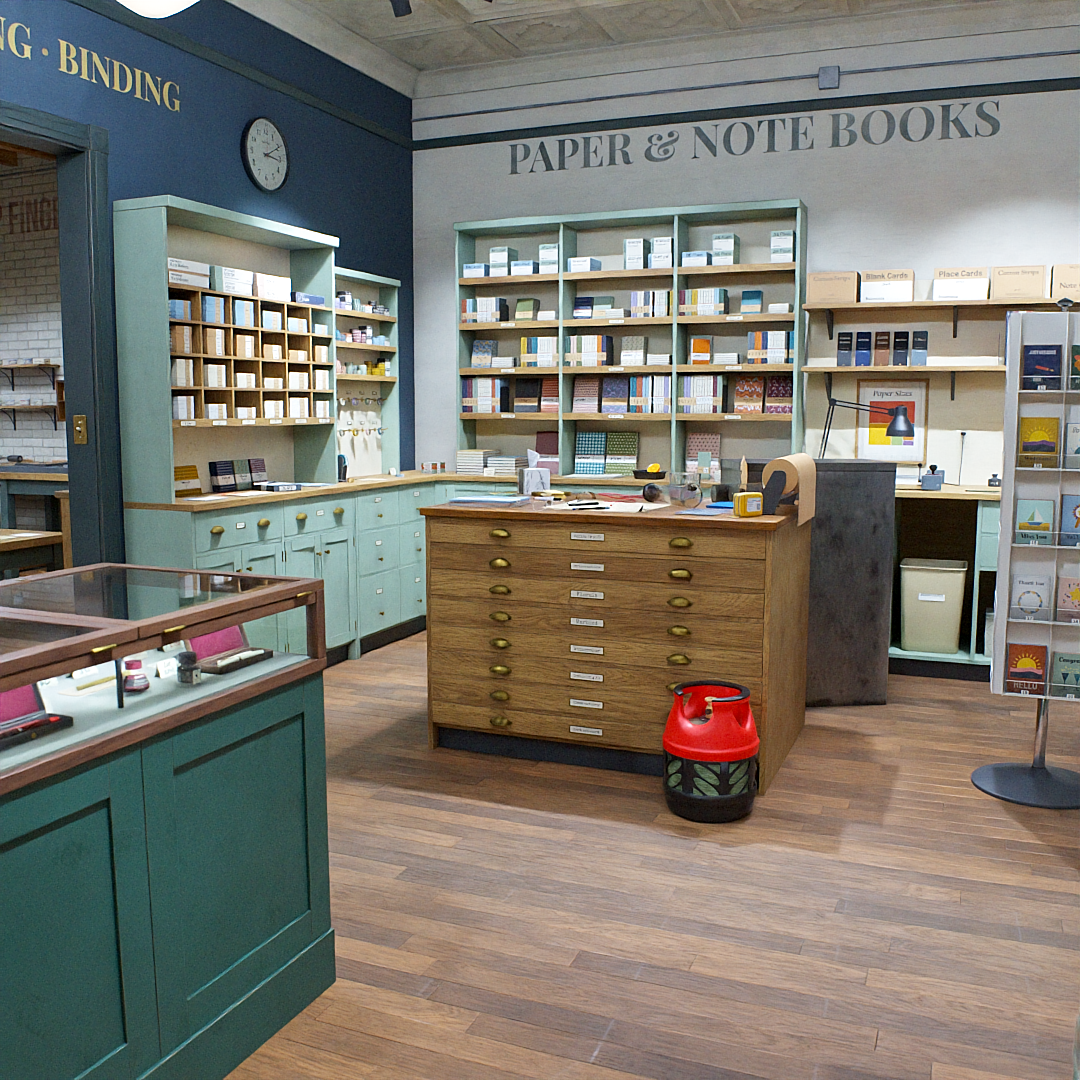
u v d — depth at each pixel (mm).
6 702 1718
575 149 6089
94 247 4174
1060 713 4462
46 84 3922
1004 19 5135
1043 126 5154
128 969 1770
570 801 3489
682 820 3321
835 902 2753
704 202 5842
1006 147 5230
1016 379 3358
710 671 3562
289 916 2215
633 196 5990
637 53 5830
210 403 4659
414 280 6576
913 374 5491
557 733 3803
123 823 1749
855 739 4133
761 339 5585
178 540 4295
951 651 5085
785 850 3087
